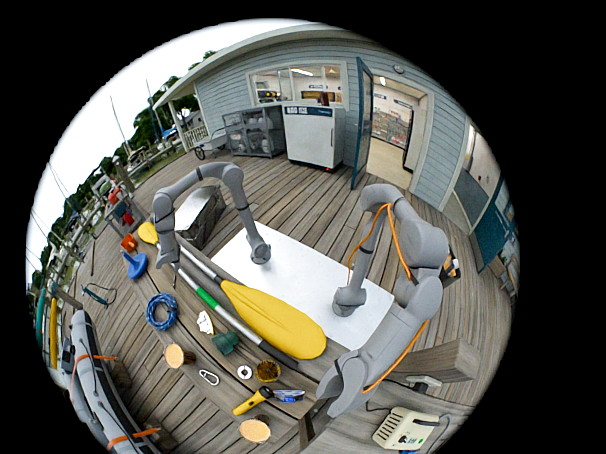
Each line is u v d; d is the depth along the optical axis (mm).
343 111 1494
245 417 377
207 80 1770
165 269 771
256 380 458
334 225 1661
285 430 337
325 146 1915
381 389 383
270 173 2475
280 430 339
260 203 2009
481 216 801
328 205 1873
